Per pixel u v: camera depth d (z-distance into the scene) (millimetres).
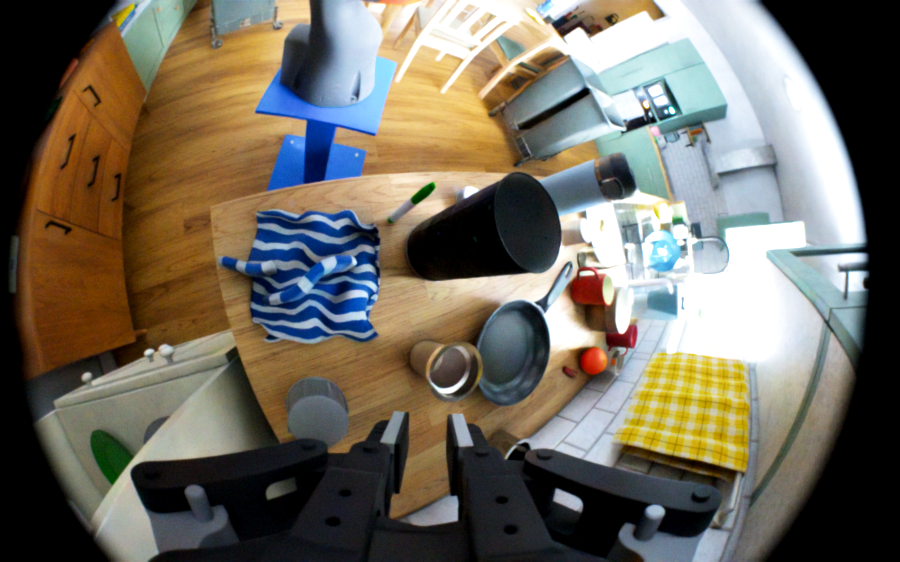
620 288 558
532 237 281
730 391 240
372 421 335
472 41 1003
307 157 819
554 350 548
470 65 1663
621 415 447
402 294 368
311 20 252
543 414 533
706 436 207
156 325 666
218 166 836
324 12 230
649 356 621
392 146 1313
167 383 222
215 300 857
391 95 1306
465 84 1615
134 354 563
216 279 862
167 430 97
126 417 149
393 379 356
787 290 119
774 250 193
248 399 324
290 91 429
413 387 371
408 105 1365
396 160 1325
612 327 559
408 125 1364
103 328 297
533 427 516
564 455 56
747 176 1190
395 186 365
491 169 1681
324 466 55
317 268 257
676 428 272
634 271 843
